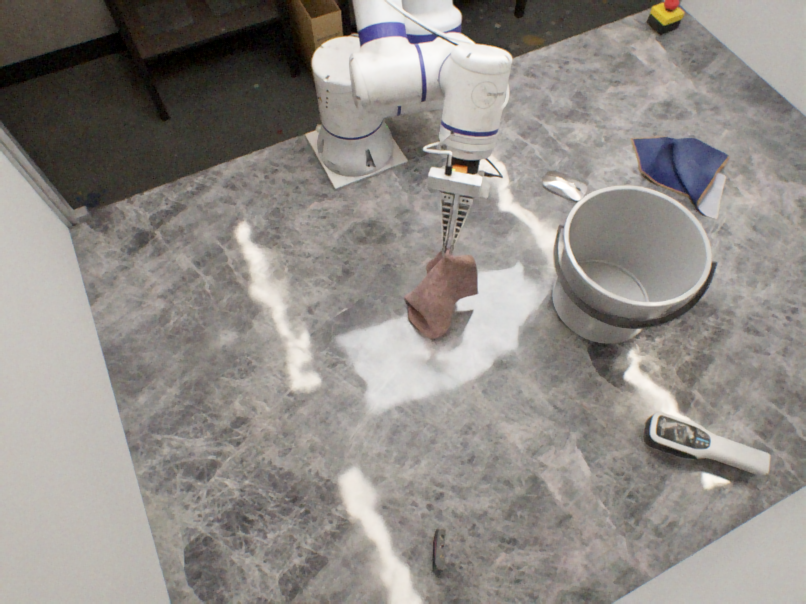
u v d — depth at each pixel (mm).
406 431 1207
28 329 965
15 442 772
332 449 1191
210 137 2583
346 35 2563
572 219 1174
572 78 1694
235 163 1553
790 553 719
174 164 2511
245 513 1134
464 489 1151
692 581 867
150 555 1064
